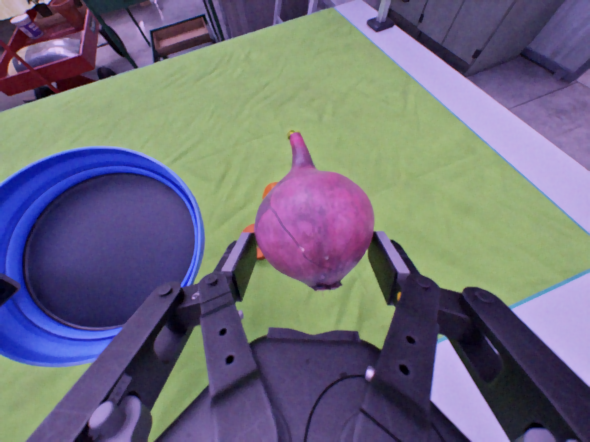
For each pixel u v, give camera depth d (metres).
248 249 0.116
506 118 0.408
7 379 0.293
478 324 0.066
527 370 0.052
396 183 0.368
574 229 0.306
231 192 0.395
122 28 2.418
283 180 0.116
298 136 0.136
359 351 0.059
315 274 0.100
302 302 0.299
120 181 0.204
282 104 0.489
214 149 0.448
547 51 1.422
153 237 0.196
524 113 1.307
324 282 0.109
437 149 0.391
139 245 0.192
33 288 0.177
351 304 0.292
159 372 0.072
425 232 0.326
